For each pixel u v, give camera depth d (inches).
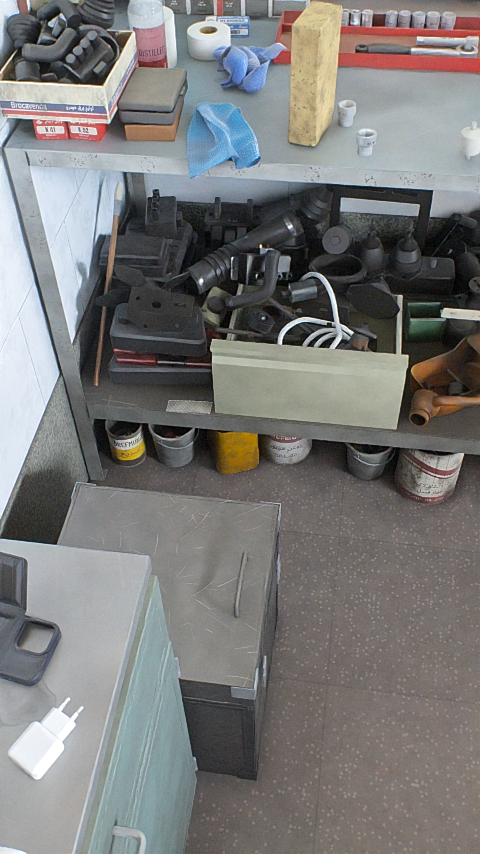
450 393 78.14
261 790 68.15
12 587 38.76
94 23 60.17
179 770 55.42
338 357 71.53
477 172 56.58
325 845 65.28
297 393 75.72
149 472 90.36
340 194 89.16
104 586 40.59
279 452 89.23
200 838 65.86
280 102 63.63
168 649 47.18
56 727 35.42
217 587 60.61
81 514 65.23
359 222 94.78
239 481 89.23
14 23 58.86
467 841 65.20
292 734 71.12
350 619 78.12
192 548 62.88
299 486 88.57
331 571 81.60
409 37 70.27
